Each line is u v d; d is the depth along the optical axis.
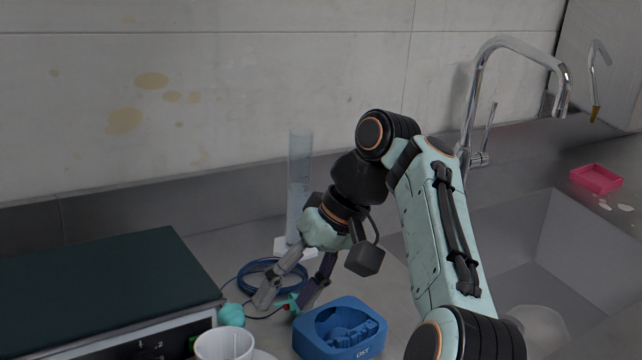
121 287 0.650
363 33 0.978
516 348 0.387
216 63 0.832
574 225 1.340
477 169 1.333
